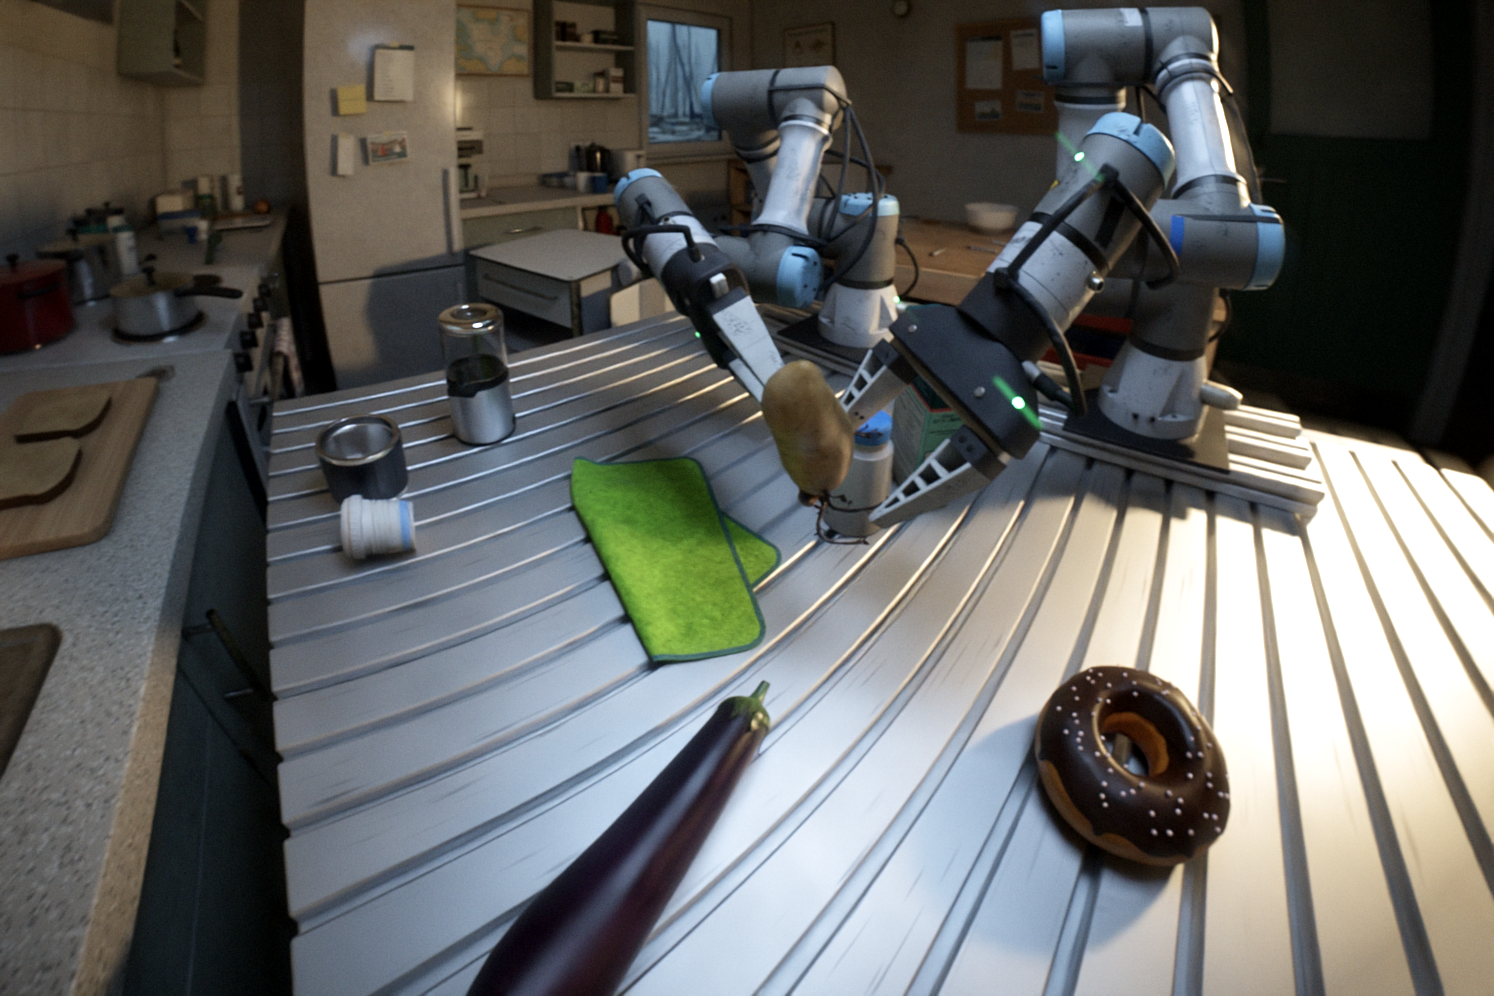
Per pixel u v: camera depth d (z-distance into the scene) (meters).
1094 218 0.226
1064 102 0.401
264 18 1.947
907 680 0.202
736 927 0.082
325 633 0.230
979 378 0.228
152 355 0.547
